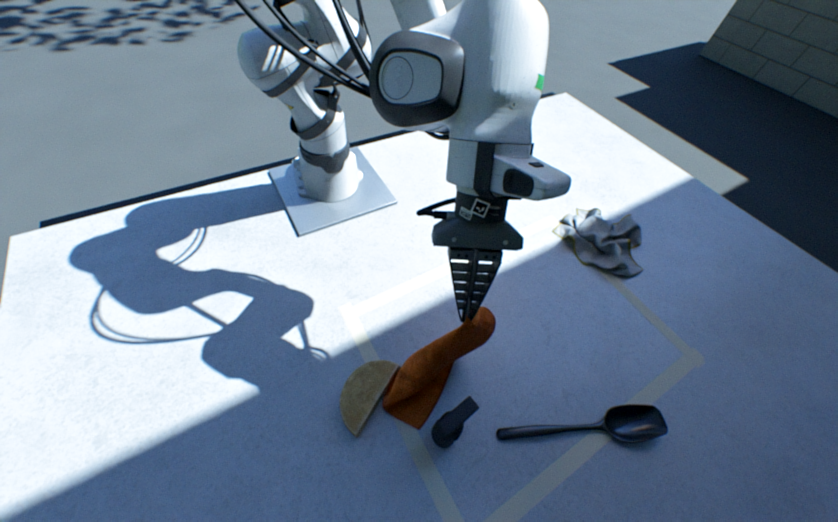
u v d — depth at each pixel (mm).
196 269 738
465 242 380
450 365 653
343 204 880
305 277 748
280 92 637
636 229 880
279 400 591
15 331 625
